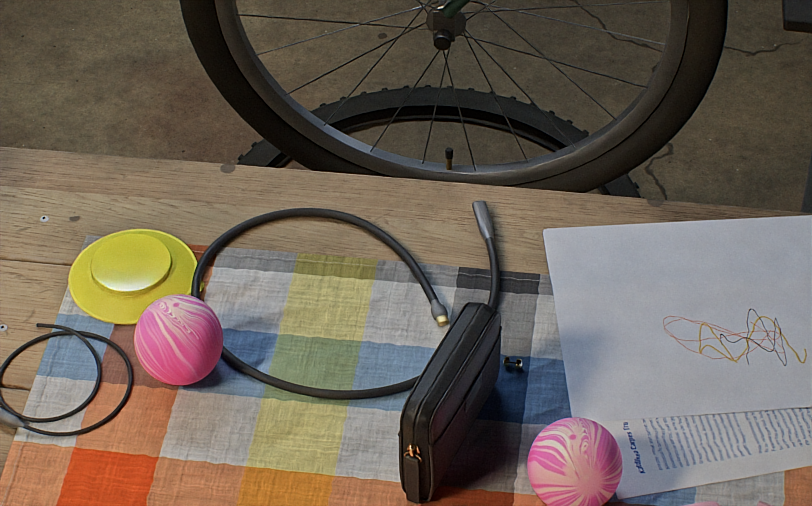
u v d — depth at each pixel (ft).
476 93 9.401
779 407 4.587
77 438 4.573
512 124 9.392
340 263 4.992
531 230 5.071
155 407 4.642
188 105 9.616
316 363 4.737
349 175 5.245
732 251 4.992
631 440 4.529
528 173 7.600
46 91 9.733
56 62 9.907
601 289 4.885
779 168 9.175
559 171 7.563
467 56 9.851
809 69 9.733
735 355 4.712
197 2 7.149
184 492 4.447
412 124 9.465
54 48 9.996
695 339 4.759
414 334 4.802
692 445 4.511
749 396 4.616
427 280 4.905
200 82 9.748
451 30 6.930
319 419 4.604
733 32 9.967
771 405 4.592
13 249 5.064
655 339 4.763
